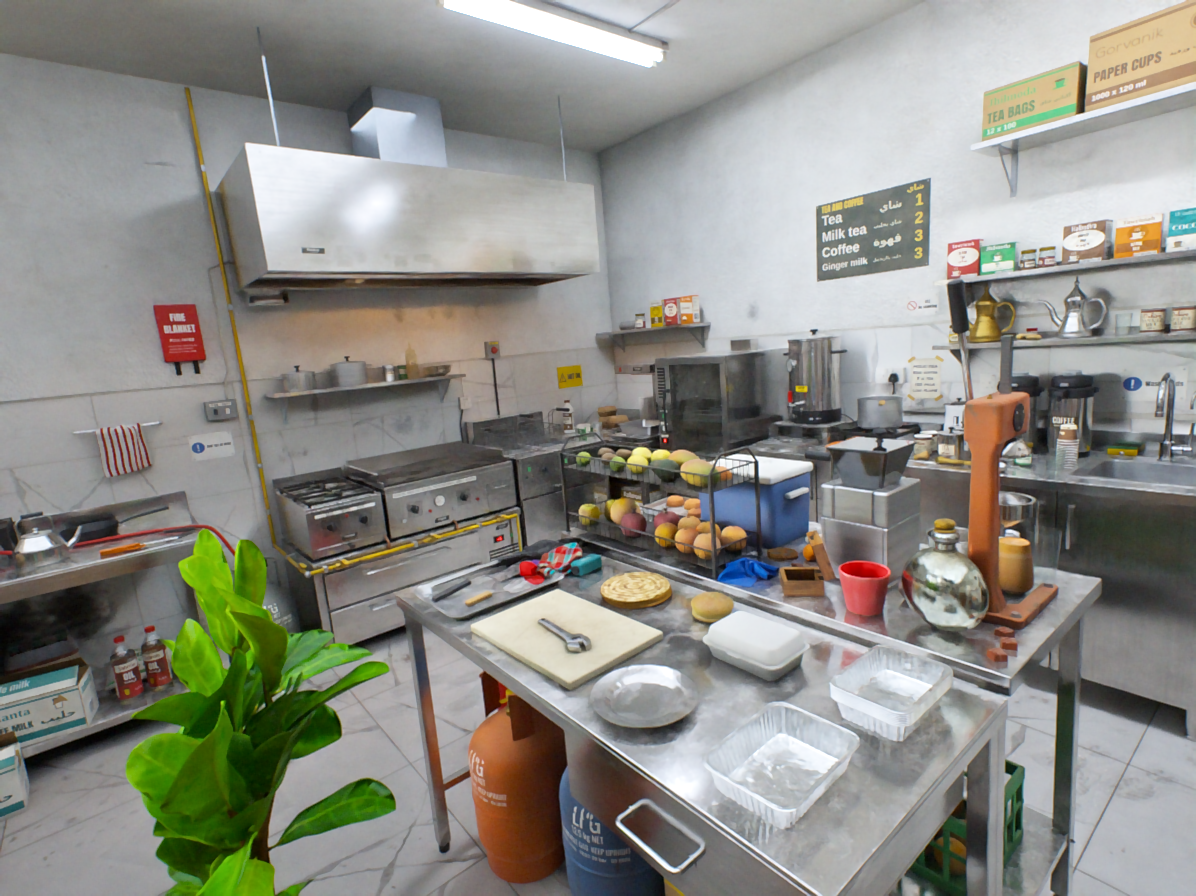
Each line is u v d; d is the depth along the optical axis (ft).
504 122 13.141
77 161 9.604
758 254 12.712
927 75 9.809
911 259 10.434
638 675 4.129
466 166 13.587
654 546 6.200
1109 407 8.784
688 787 3.142
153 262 10.278
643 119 13.674
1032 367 9.395
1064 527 7.716
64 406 9.739
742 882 2.886
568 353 15.768
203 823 3.661
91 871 6.678
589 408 16.358
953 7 9.400
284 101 11.261
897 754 3.259
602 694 3.932
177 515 10.562
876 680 3.791
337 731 4.391
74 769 8.440
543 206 11.672
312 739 4.404
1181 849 5.857
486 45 9.783
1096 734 7.431
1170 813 6.258
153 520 10.348
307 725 3.955
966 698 3.679
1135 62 7.421
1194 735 7.210
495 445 13.391
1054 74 8.012
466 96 11.653
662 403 12.770
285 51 9.495
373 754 8.142
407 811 7.081
